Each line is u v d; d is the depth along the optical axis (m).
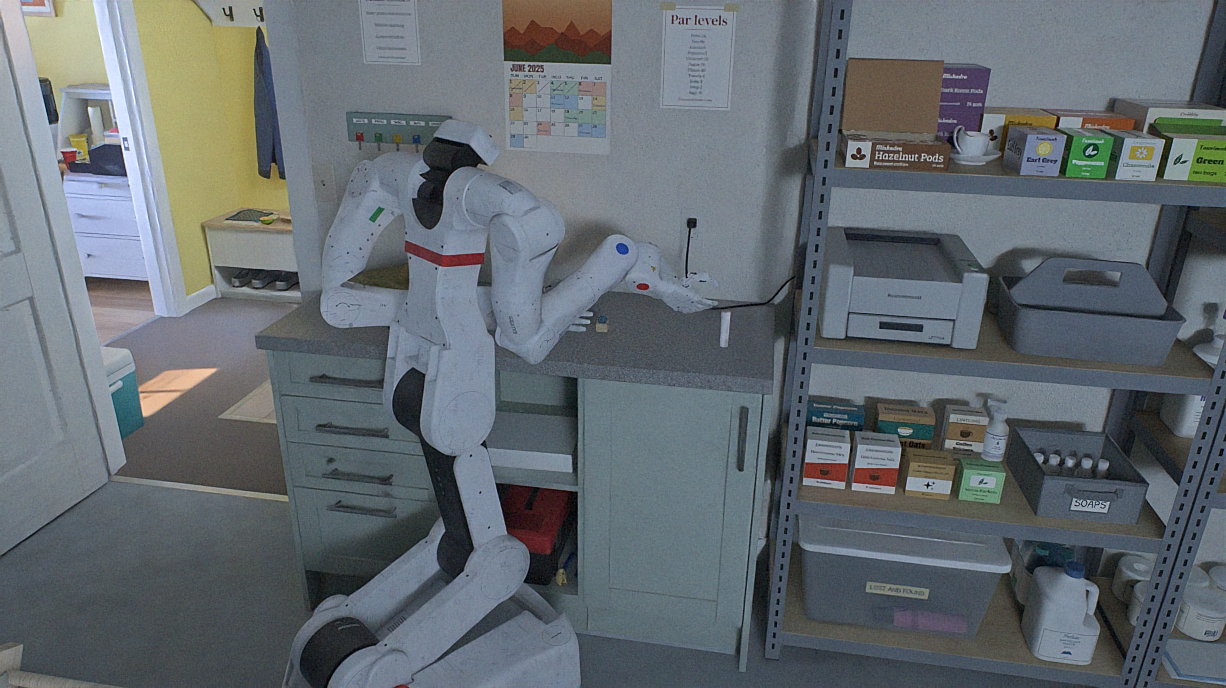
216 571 2.686
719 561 2.215
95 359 3.086
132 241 4.930
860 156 1.855
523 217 1.456
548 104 2.354
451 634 1.848
